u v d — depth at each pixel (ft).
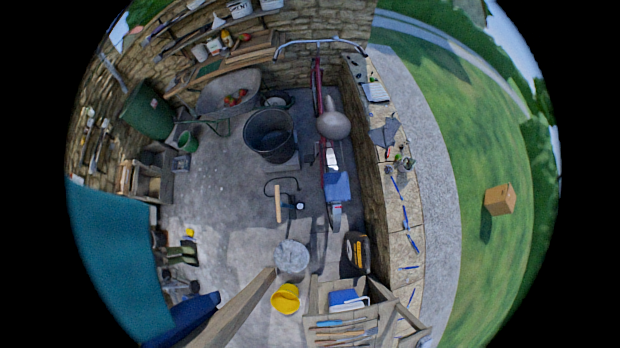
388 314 1.816
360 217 4.839
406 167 2.926
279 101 5.360
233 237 4.708
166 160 4.894
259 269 4.389
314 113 5.992
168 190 4.887
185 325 0.736
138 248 0.607
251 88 5.230
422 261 2.599
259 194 5.135
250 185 5.230
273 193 5.137
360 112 4.170
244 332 3.413
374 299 3.455
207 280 4.130
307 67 5.276
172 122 4.845
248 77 4.839
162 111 4.057
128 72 1.981
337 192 2.656
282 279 4.291
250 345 3.135
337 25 3.453
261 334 3.442
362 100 3.822
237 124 5.986
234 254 4.524
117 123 2.409
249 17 2.252
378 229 3.606
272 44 3.150
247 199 5.093
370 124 3.588
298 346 3.259
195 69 3.282
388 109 3.729
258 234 4.750
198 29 2.342
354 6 2.664
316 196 5.081
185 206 5.017
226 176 5.344
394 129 3.522
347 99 5.078
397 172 3.231
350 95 4.895
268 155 3.798
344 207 4.954
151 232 4.066
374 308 1.899
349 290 3.321
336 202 2.828
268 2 2.048
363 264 3.115
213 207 5.014
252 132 4.068
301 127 5.818
